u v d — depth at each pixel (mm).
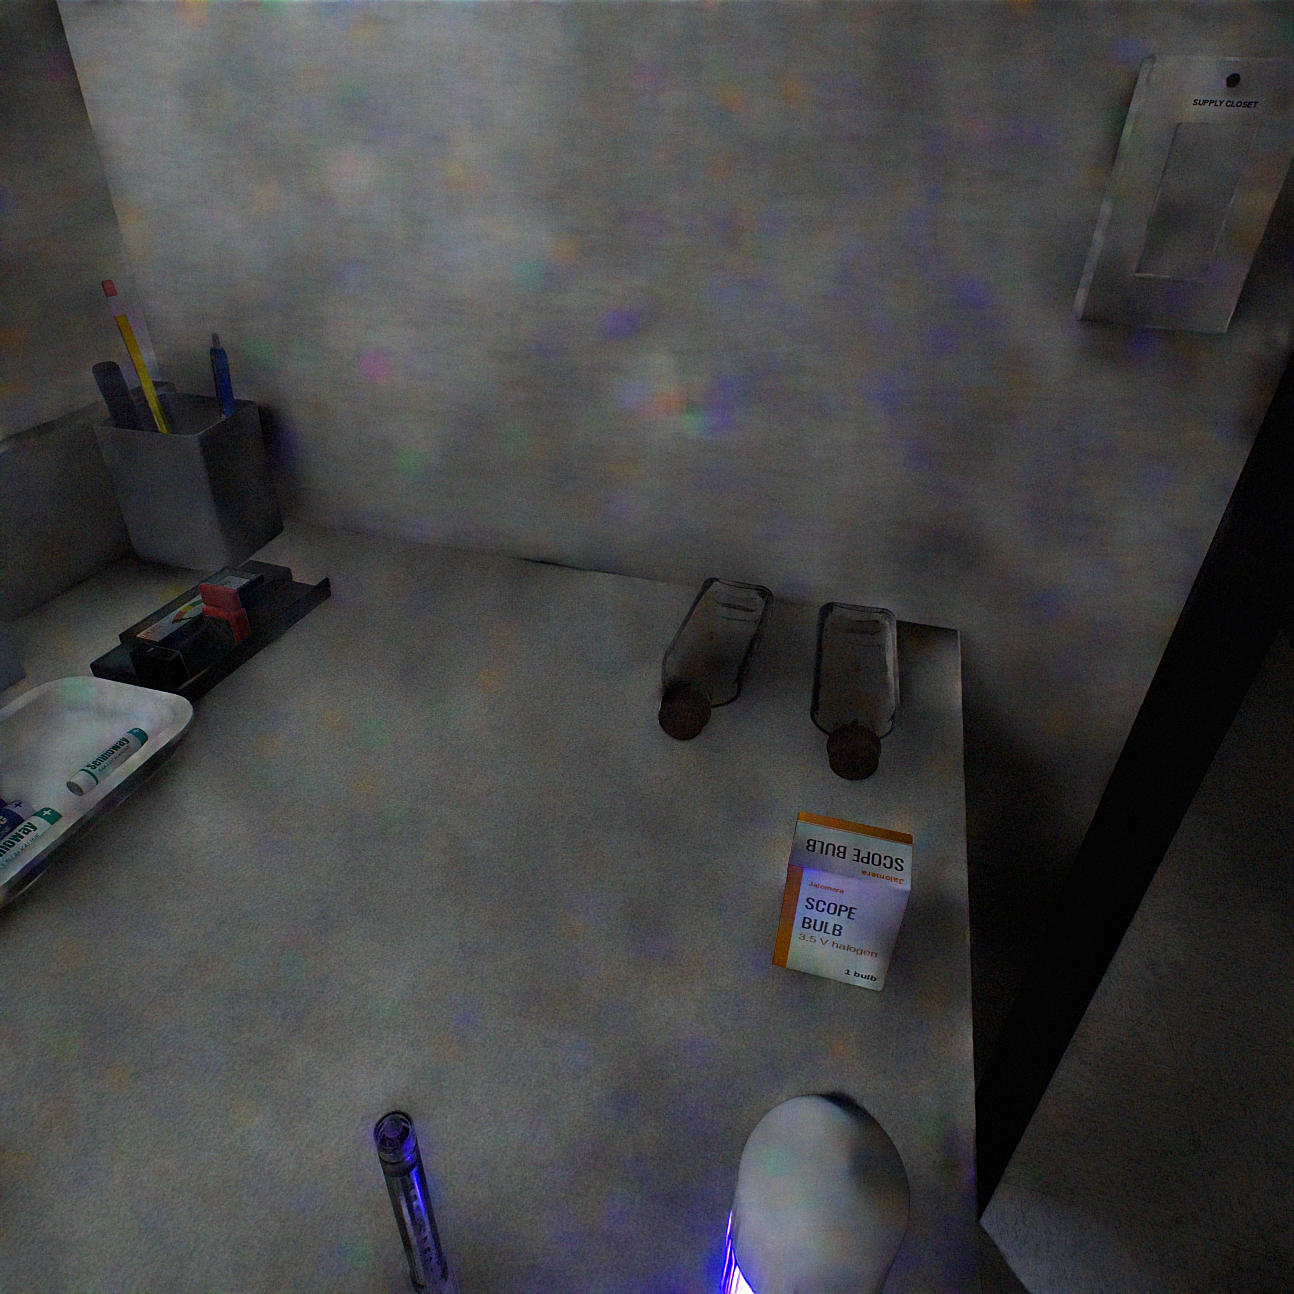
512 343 574
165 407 632
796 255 502
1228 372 476
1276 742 1949
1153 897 1569
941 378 516
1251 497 495
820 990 354
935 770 467
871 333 513
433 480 647
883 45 440
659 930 376
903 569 586
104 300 603
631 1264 271
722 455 577
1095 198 450
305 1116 306
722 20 452
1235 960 1462
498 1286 265
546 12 471
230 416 593
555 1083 318
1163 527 528
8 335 542
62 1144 295
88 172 575
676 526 614
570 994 349
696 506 602
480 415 608
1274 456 481
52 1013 335
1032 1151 1192
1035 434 519
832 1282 192
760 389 548
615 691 517
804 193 484
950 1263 274
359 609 583
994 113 443
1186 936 1499
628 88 479
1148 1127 1224
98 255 593
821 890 332
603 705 505
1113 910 677
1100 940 697
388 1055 325
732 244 507
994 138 448
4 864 375
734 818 433
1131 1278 1069
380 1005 342
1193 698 568
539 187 519
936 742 487
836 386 534
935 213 472
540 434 604
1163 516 524
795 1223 192
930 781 460
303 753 463
